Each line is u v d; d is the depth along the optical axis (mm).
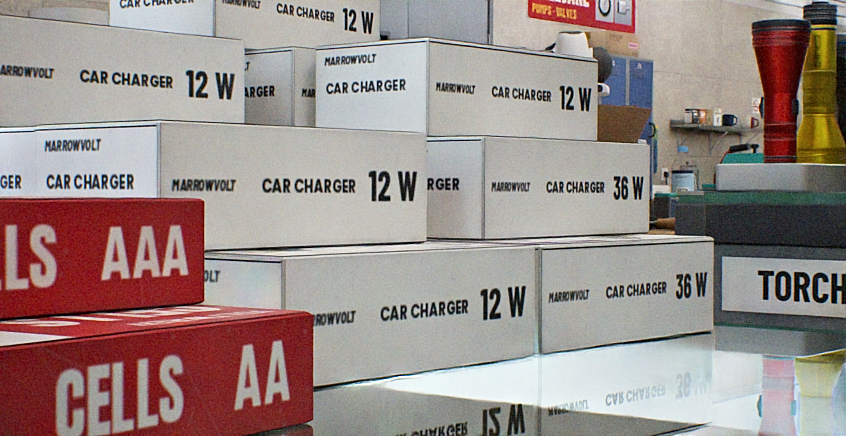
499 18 9168
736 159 4185
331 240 434
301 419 326
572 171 531
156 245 334
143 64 494
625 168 559
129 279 328
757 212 1092
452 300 428
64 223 314
